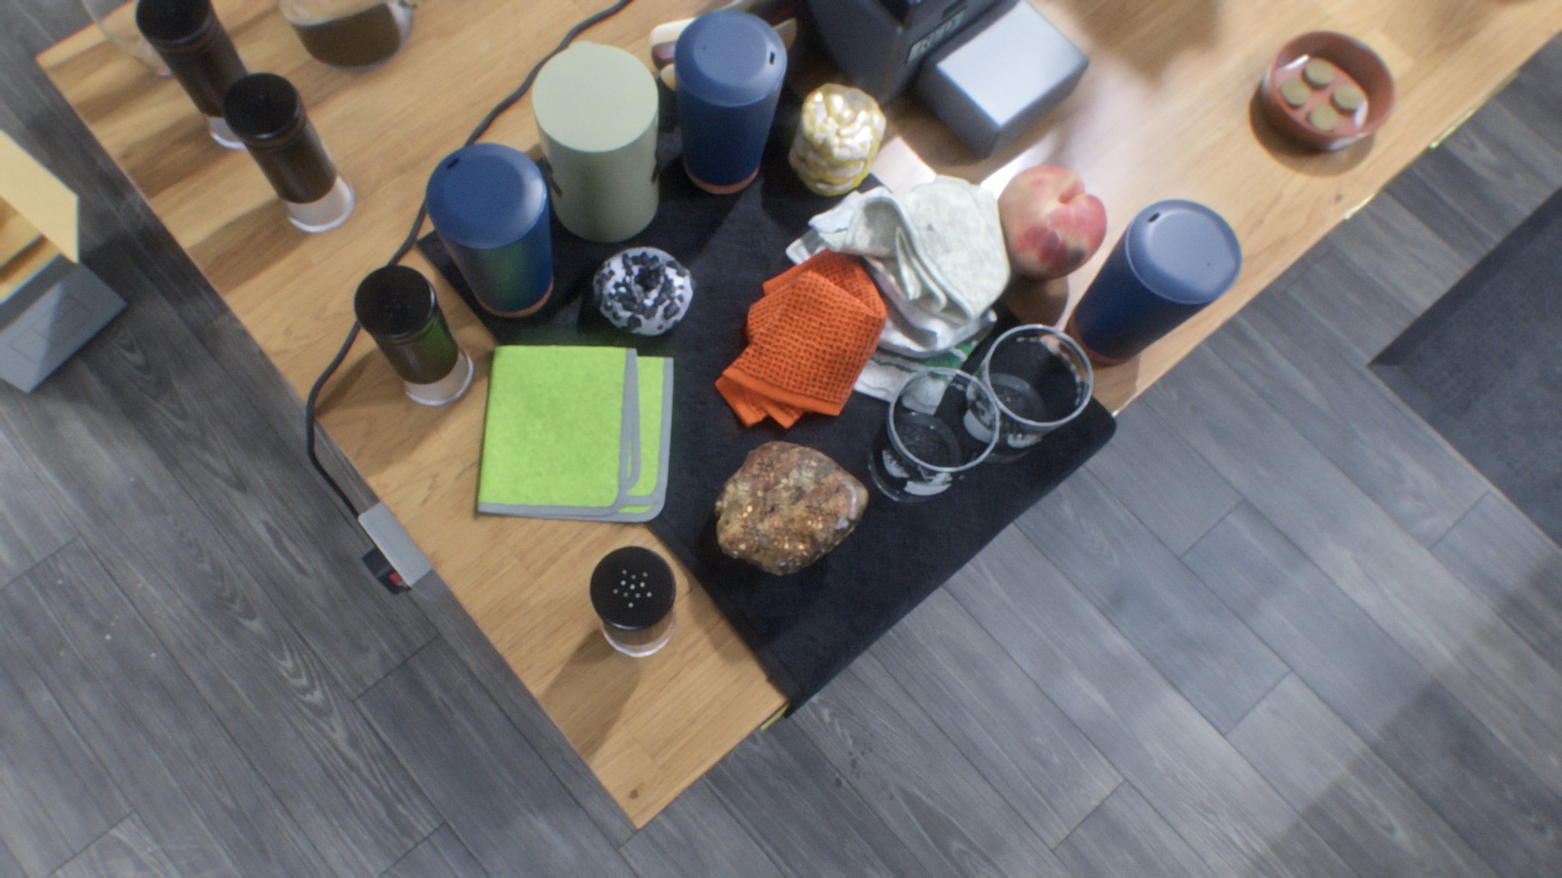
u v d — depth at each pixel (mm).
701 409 775
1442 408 1847
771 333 756
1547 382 1870
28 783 1581
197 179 816
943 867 1602
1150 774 1655
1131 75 881
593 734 709
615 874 1579
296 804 1588
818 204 829
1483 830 1652
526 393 770
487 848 1582
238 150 825
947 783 1638
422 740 1623
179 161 820
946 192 751
